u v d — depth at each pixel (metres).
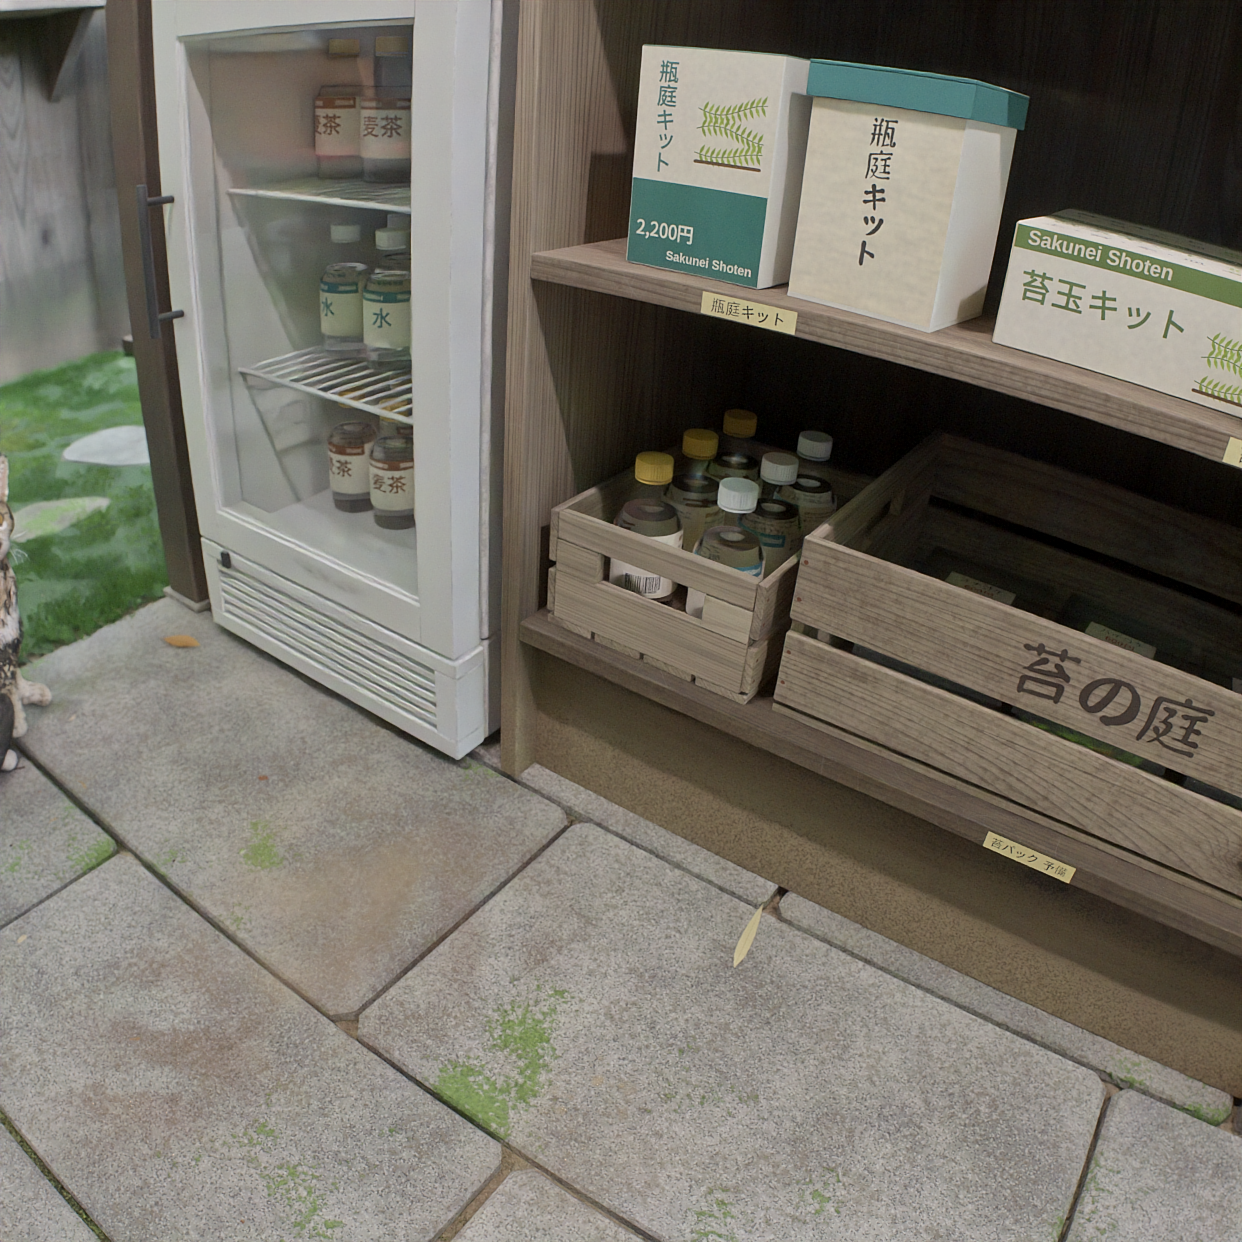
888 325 0.617
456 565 0.900
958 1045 0.768
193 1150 0.636
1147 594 0.929
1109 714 0.650
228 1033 0.730
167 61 0.831
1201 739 0.614
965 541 1.028
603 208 0.794
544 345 0.800
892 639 0.732
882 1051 0.763
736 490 0.809
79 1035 0.705
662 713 0.915
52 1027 0.706
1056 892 0.743
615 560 0.897
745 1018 0.788
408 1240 0.600
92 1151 0.620
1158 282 0.528
